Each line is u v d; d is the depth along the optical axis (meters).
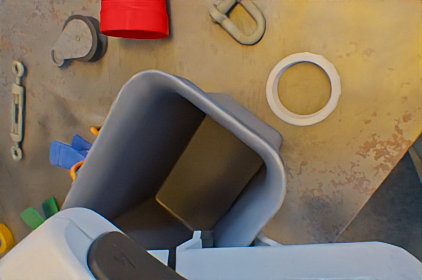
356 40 0.358
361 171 0.389
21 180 0.649
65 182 0.599
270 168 0.199
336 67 0.373
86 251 0.069
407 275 0.146
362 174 0.389
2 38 0.575
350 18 0.355
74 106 0.546
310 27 0.373
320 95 0.387
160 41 0.454
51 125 0.578
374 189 0.388
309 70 0.385
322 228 0.425
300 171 0.418
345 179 0.398
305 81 0.390
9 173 0.659
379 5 0.342
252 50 0.406
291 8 0.377
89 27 0.466
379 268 0.158
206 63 0.434
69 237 0.068
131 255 0.078
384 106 0.363
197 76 0.444
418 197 1.139
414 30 0.335
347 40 0.362
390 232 1.205
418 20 0.332
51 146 0.516
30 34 0.547
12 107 0.590
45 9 0.521
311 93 0.390
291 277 0.154
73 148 0.511
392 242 1.211
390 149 0.370
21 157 0.618
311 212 0.426
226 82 0.430
